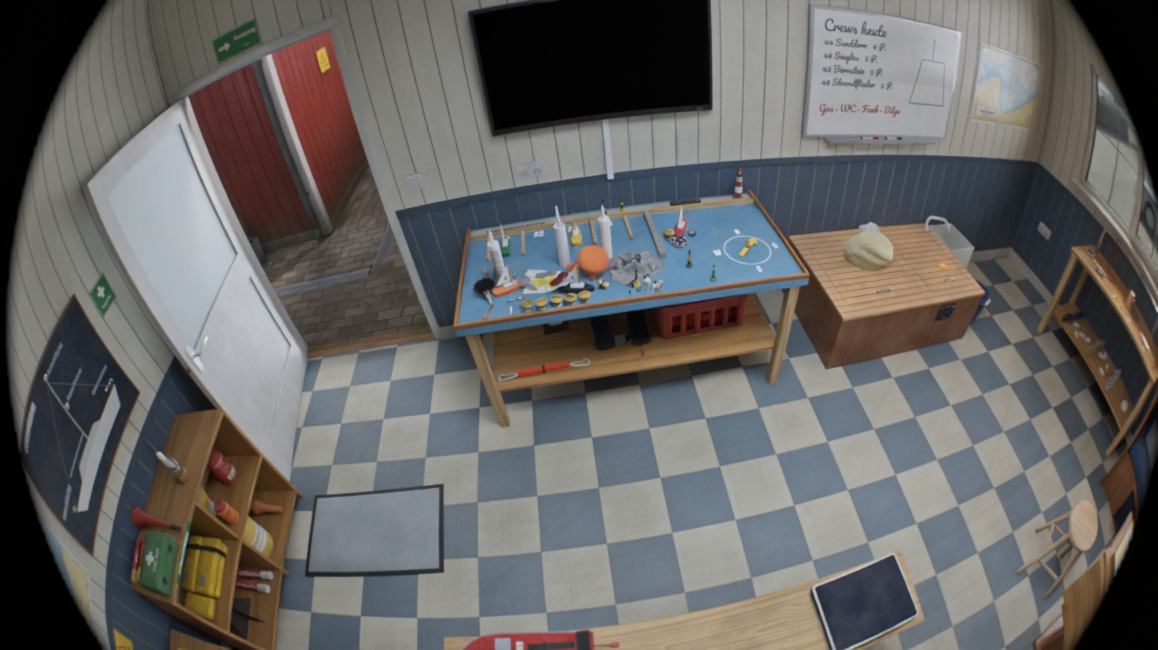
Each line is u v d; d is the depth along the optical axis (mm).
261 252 4310
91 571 912
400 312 3492
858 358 2696
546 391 2845
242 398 2247
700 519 2193
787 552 2004
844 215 2907
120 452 1401
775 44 2134
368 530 2267
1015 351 2573
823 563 1930
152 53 1545
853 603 1356
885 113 2392
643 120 2397
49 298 1003
